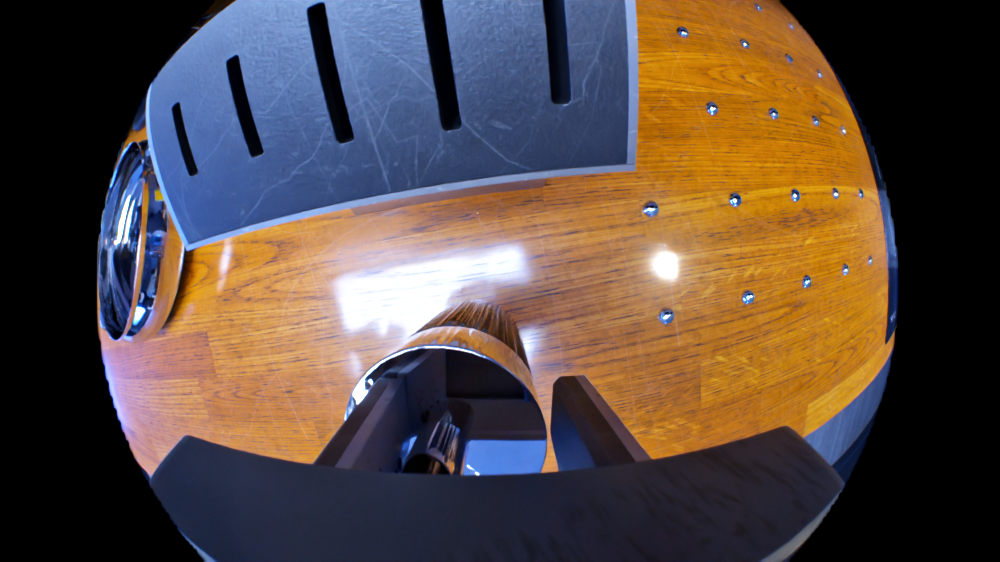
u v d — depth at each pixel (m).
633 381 0.249
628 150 0.078
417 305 0.247
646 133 0.239
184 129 0.064
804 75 0.230
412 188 0.082
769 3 0.222
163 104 0.053
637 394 0.249
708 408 0.250
